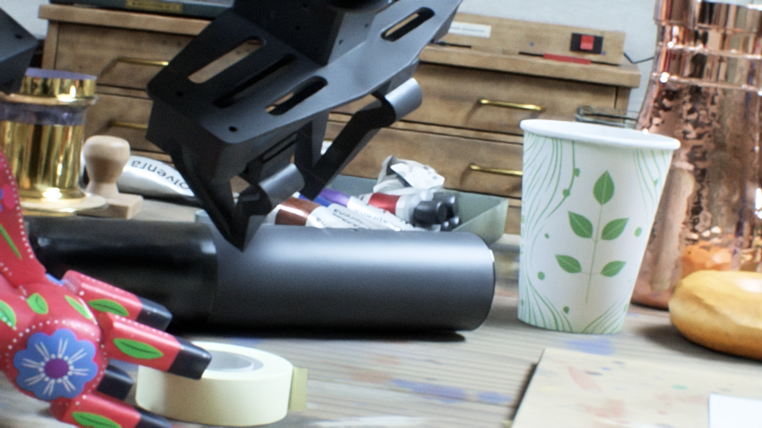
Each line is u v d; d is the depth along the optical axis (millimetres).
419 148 2510
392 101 666
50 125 927
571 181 799
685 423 620
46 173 932
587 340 803
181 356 528
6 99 918
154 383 583
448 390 669
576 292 812
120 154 1017
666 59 914
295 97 617
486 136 2496
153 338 522
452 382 684
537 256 819
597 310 816
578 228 803
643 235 818
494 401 659
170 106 578
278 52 611
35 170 929
